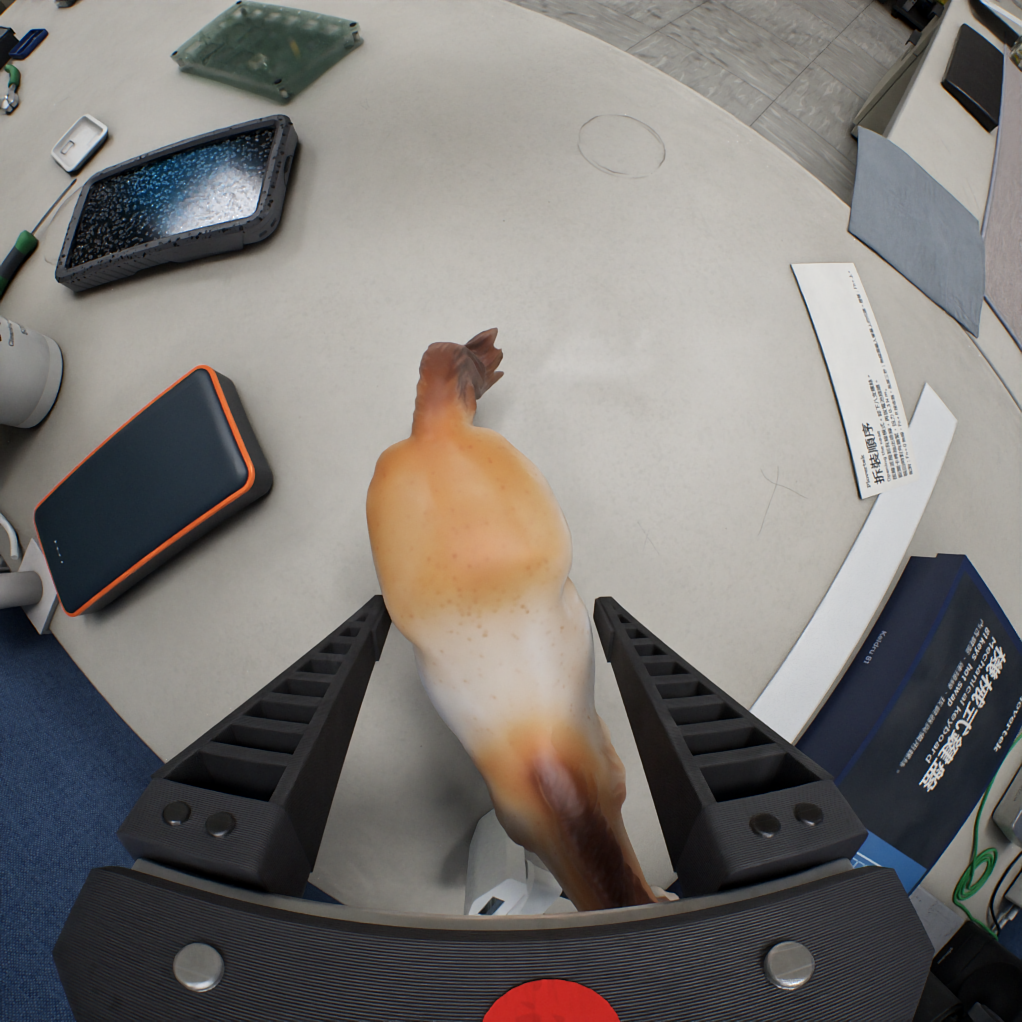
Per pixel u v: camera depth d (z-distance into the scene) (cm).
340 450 23.2
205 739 6.6
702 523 23.5
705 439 23.7
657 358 23.8
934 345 24.5
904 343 24.4
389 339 23.5
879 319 24.4
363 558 23.0
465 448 11.7
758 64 105.3
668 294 24.0
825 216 24.6
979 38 26.1
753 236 24.3
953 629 19.0
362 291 23.6
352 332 23.5
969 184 25.6
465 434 12.0
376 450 23.3
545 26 24.8
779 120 104.1
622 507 23.4
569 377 23.6
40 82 23.9
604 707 23.0
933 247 24.0
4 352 17.4
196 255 22.9
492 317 23.7
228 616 22.7
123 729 24.2
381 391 23.4
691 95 24.8
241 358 23.3
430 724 22.8
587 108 24.4
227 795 5.5
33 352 19.8
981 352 24.8
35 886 10.8
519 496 11.2
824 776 6.0
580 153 24.3
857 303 24.1
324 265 23.6
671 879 22.7
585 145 24.3
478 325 23.6
